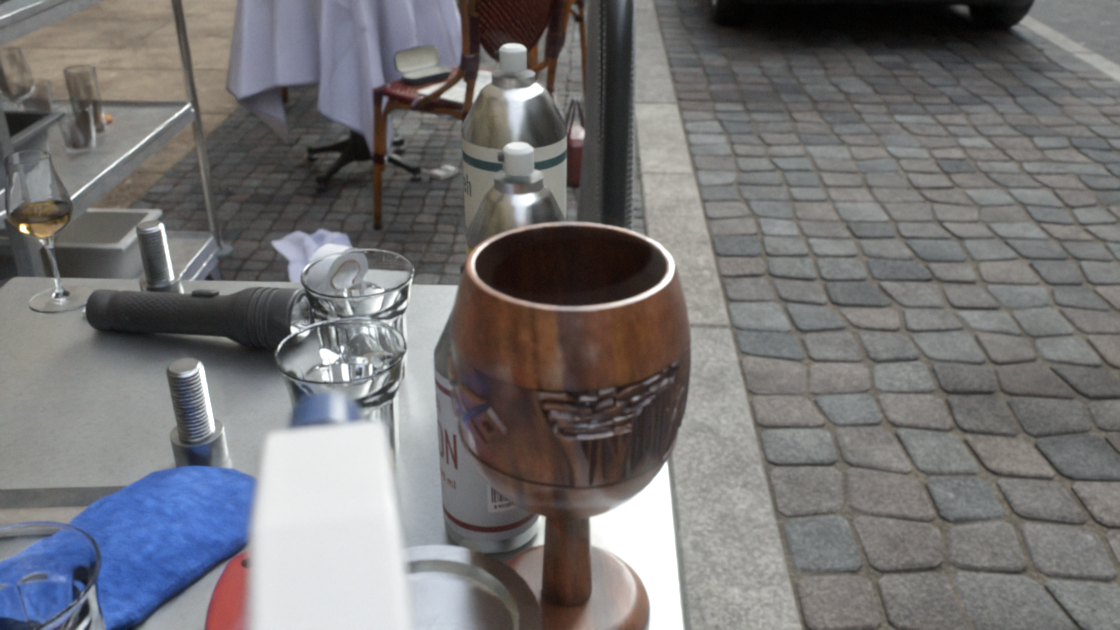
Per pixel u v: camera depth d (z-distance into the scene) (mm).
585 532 454
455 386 402
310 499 172
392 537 163
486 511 510
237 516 540
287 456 189
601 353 367
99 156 2142
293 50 3184
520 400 377
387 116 2984
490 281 431
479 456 406
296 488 176
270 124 3544
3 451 608
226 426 632
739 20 5735
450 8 3387
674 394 394
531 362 369
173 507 531
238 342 706
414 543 535
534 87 622
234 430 628
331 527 164
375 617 150
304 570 157
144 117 2390
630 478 399
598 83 1716
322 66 3114
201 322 708
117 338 731
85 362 701
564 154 639
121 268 2349
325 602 152
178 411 577
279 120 3411
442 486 525
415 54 3056
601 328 365
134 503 532
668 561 523
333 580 155
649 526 548
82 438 620
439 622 387
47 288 803
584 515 412
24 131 1906
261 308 691
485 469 406
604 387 371
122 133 2282
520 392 375
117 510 527
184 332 718
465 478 504
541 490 395
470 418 399
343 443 193
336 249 734
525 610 386
